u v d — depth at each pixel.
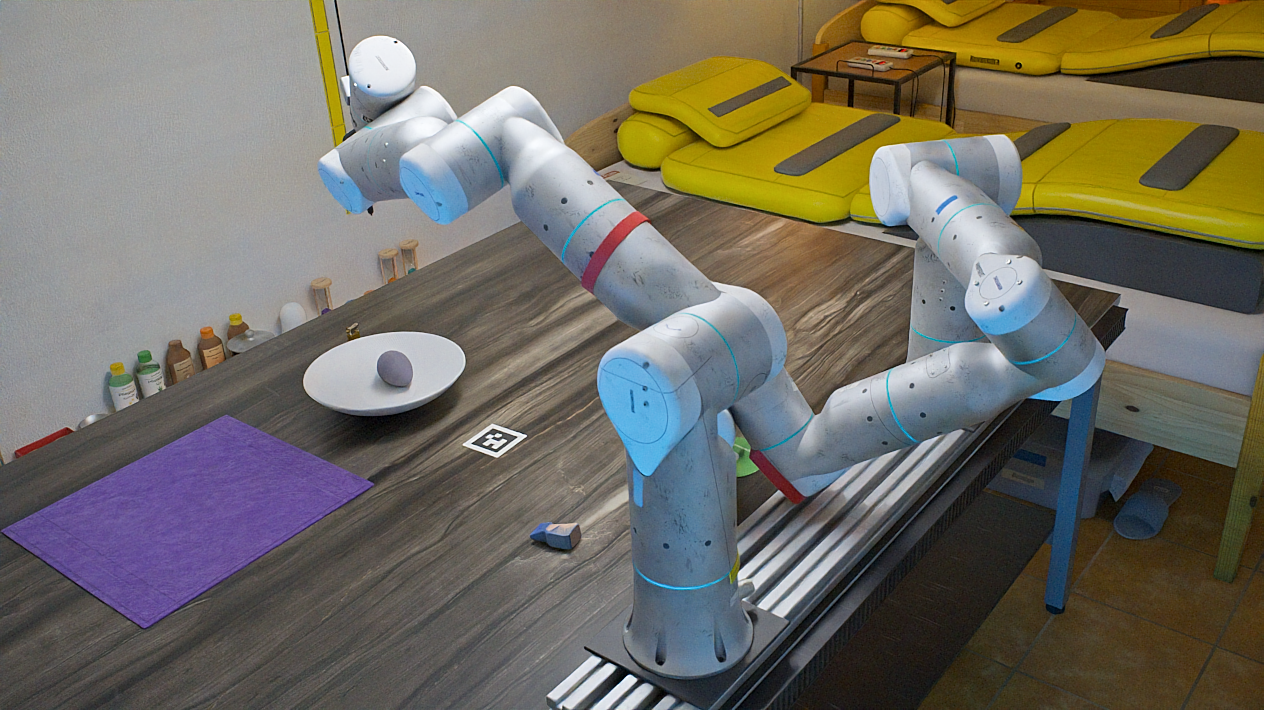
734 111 3.530
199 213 2.847
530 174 1.389
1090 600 2.722
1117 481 3.048
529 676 1.487
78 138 2.570
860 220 3.180
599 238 1.351
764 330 1.314
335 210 3.162
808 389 2.078
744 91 3.626
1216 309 2.674
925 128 3.578
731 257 2.599
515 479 1.877
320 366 2.126
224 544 1.760
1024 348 1.423
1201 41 3.992
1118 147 2.975
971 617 2.349
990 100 4.410
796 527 1.663
